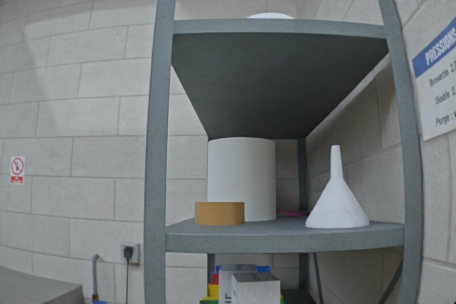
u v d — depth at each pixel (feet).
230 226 2.069
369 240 1.538
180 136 5.158
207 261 4.585
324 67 2.206
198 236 1.582
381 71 2.139
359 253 2.558
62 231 4.980
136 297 4.759
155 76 1.717
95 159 5.158
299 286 4.558
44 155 5.213
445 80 1.314
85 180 5.107
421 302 1.421
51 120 5.314
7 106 5.420
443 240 1.321
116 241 4.922
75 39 5.564
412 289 1.462
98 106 5.309
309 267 4.534
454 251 1.195
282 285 4.706
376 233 1.542
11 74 5.536
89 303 4.759
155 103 1.691
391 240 1.530
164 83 1.708
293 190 4.942
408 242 1.510
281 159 5.029
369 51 1.906
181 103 5.248
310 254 4.513
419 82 1.591
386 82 2.067
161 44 1.748
